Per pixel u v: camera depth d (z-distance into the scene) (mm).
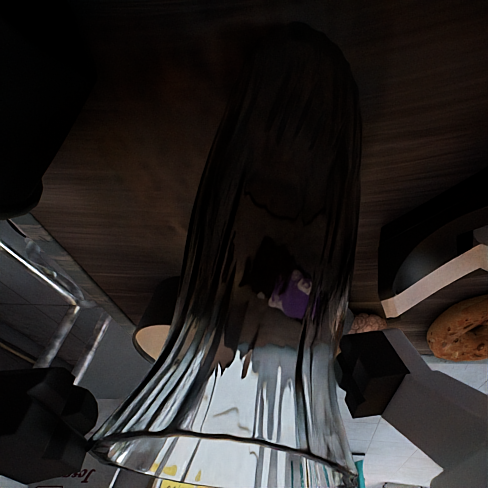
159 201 218
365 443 2684
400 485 4149
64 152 202
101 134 190
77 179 214
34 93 123
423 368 60
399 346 65
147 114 179
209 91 167
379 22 146
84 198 225
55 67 120
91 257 269
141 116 180
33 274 813
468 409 53
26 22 119
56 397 57
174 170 200
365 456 3068
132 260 266
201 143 186
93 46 162
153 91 171
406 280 197
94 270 282
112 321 1104
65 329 875
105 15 154
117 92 174
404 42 149
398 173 189
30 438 50
